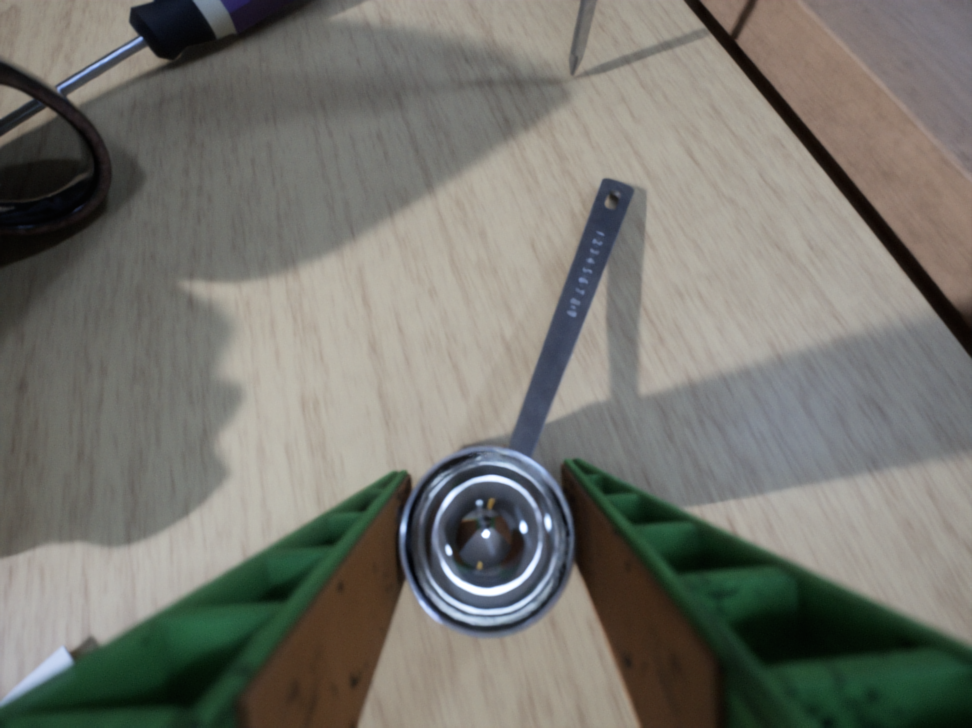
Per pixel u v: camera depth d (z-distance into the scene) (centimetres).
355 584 5.7
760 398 12.3
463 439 11.5
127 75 16.6
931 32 16.5
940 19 16.9
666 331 13.0
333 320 12.8
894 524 11.1
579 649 9.8
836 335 13.2
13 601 9.6
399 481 9.2
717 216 14.9
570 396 12.1
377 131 15.8
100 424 11.3
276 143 15.4
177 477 10.9
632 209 14.8
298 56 17.3
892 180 15.7
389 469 11.2
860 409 12.3
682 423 11.9
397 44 17.8
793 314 13.4
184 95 16.2
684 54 18.3
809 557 10.7
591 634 9.9
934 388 12.6
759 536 10.8
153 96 16.2
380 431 11.5
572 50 16.1
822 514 11.1
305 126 15.8
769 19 18.4
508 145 15.8
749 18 19.3
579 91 17.1
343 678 5.0
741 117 16.9
